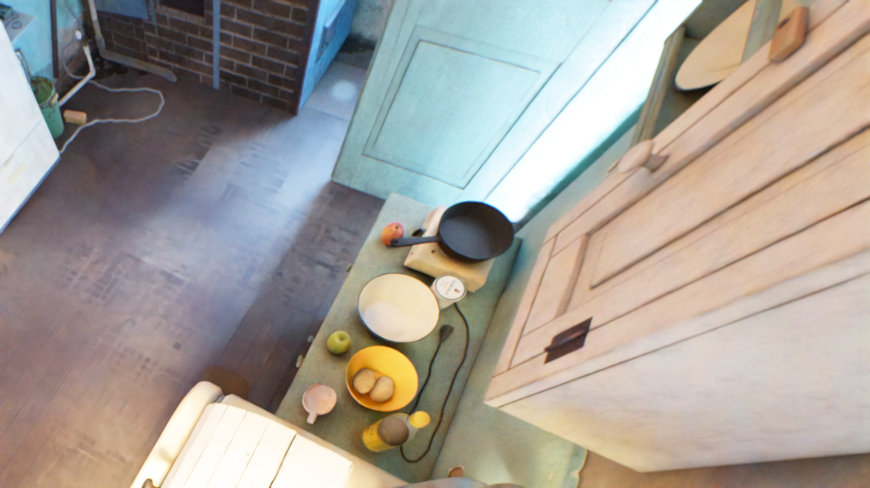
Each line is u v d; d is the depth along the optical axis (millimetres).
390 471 1009
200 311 2110
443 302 1075
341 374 1095
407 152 1953
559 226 566
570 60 1394
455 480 492
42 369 2067
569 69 1415
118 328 2111
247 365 1999
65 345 2101
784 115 310
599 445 480
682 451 419
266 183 2339
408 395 996
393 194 1266
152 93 2627
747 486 383
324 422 1058
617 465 526
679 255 335
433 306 1060
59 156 2455
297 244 2197
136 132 2531
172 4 2313
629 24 1259
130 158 2468
